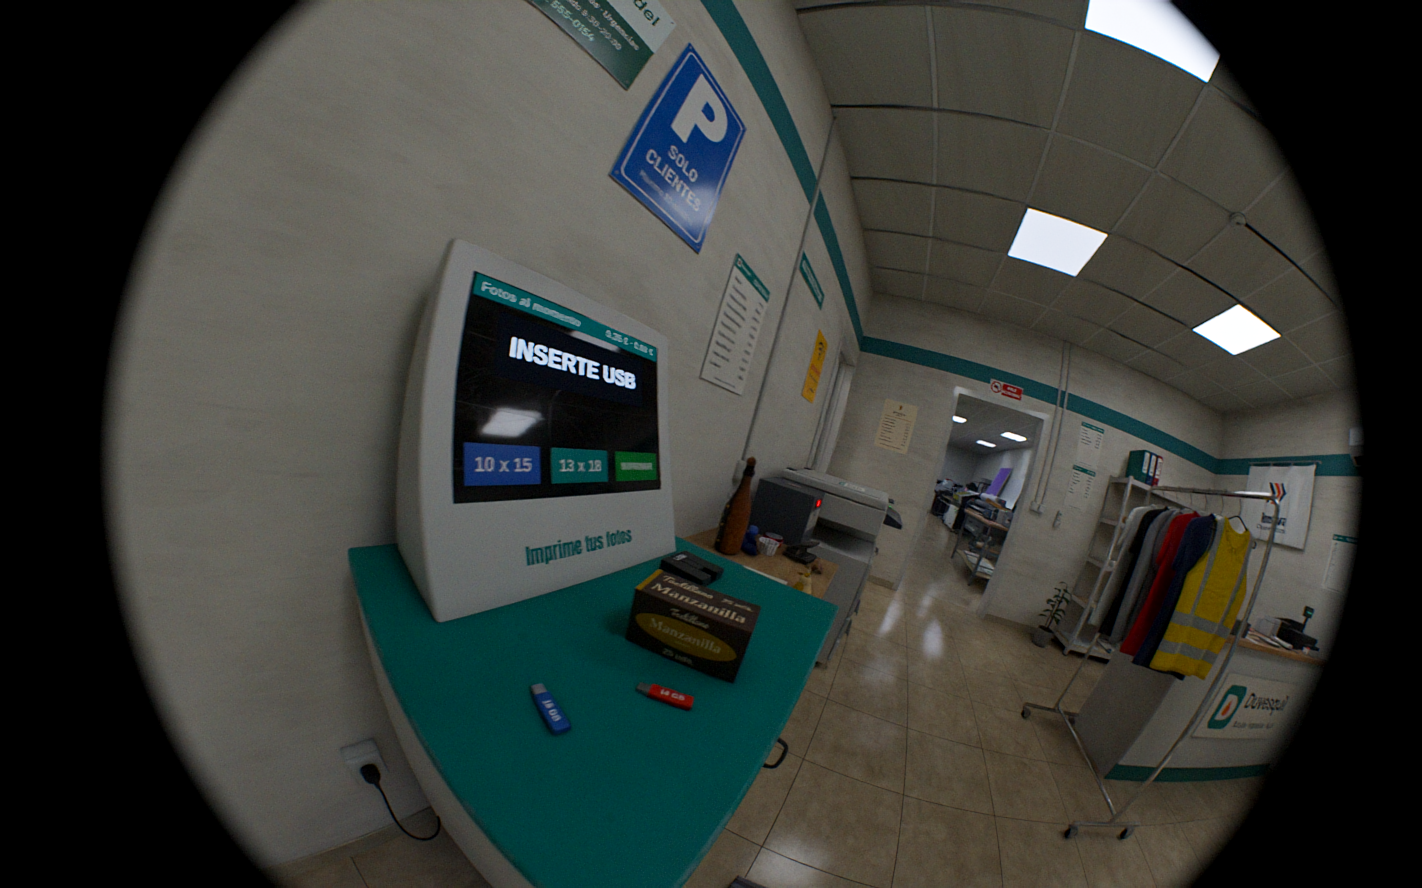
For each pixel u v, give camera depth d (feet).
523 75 0.909
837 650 6.282
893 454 10.631
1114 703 2.882
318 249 0.589
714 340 3.332
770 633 1.558
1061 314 6.832
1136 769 1.712
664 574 1.374
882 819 2.416
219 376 0.345
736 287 3.374
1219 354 3.112
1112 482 7.089
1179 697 1.649
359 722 0.928
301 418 0.731
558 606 1.282
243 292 0.355
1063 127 2.178
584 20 0.894
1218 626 1.267
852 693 4.936
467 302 1.057
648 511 2.060
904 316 10.476
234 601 0.407
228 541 0.420
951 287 8.580
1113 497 7.082
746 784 0.694
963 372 9.629
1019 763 3.001
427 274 1.076
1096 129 1.798
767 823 2.367
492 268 1.145
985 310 8.901
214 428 0.354
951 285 8.474
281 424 0.648
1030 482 8.550
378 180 0.677
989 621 8.813
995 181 4.085
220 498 0.393
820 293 5.799
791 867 1.825
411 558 0.978
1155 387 6.199
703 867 1.748
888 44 2.347
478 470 1.113
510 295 1.240
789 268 4.403
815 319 5.981
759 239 3.495
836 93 3.628
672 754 0.751
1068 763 2.682
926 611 9.024
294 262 0.517
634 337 2.032
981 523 14.246
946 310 9.826
